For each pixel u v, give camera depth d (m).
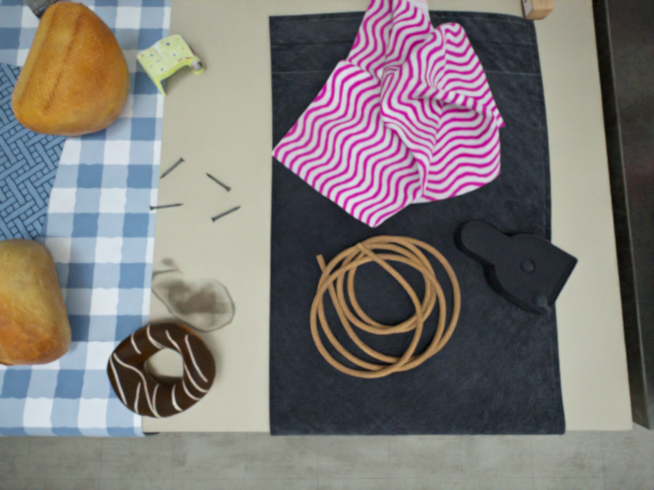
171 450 1.173
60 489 1.154
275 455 1.175
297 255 0.354
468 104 0.319
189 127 0.373
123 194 0.363
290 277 0.351
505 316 0.349
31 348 0.291
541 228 0.360
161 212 0.362
